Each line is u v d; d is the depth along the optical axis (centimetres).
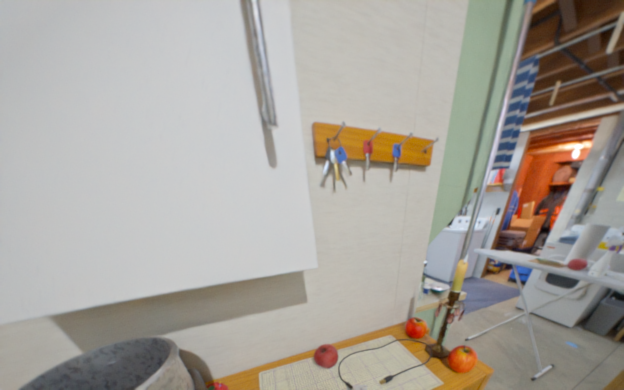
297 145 24.2
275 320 51.0
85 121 16.0
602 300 212.1
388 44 32.5
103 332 35.6
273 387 47.5
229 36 17.2
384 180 45.0
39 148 15.5
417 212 53.4
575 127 221.2
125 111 16.8
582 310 212.2
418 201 51.8
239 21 16.9
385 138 38.8
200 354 46.6
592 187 218.5
